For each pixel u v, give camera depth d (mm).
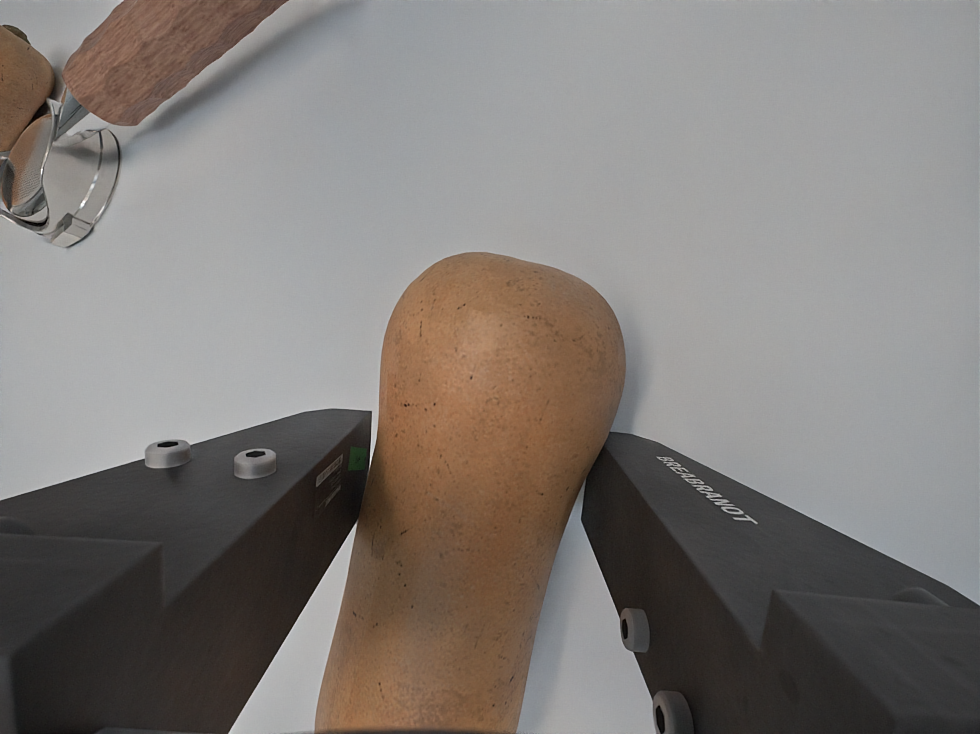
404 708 83
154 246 216
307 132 191
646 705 110
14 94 260
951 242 105
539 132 150
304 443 85
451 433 83
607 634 116
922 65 113
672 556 62
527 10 161
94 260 233
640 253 130
